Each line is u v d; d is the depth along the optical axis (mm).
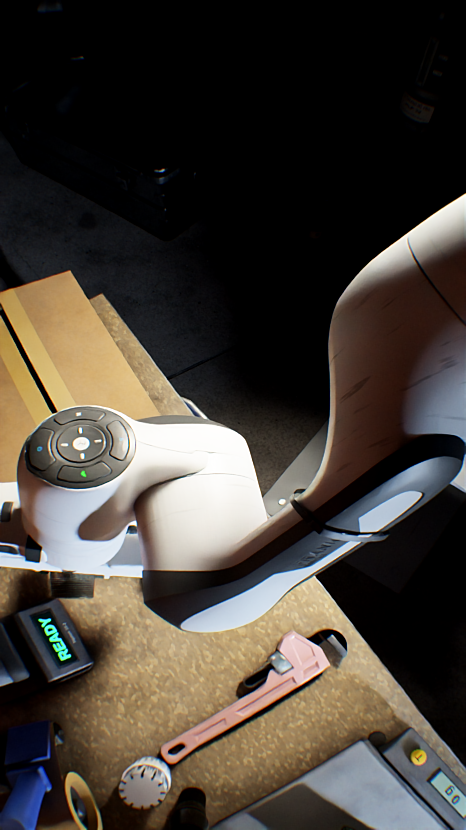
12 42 2328
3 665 521
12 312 685
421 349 277
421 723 657
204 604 373
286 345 1802
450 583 1550
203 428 444
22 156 2031
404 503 319
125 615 702
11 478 623
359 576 1554
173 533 397
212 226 1966
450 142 1578
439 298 266
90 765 630
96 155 1677
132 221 1955
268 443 1686
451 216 267
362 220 1995
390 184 2010
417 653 1479
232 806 615
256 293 1868
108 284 1870
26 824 435
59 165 1918
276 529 342
